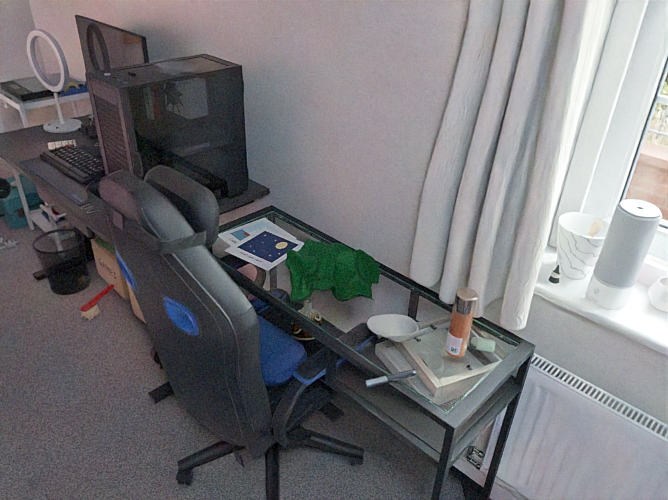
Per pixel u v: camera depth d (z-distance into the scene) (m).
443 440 1.153
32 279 2.720
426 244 1.374
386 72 1.486
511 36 1.057
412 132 1.499
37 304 2.557
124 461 1.865
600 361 1.351
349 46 1.543
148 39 2.279
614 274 1.236
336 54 1.588
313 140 1.792
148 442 1.934
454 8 1.281
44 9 2.898
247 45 1.850
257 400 1.330
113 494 1.760
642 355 1.269
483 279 1.274
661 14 1.187
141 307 1.382
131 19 2.316
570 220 1.399
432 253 1.377
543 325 1.429
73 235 2.899
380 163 1.623
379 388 1.365
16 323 2.438
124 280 2.551
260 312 1.841
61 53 2.246
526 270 1.203
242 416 1.355
